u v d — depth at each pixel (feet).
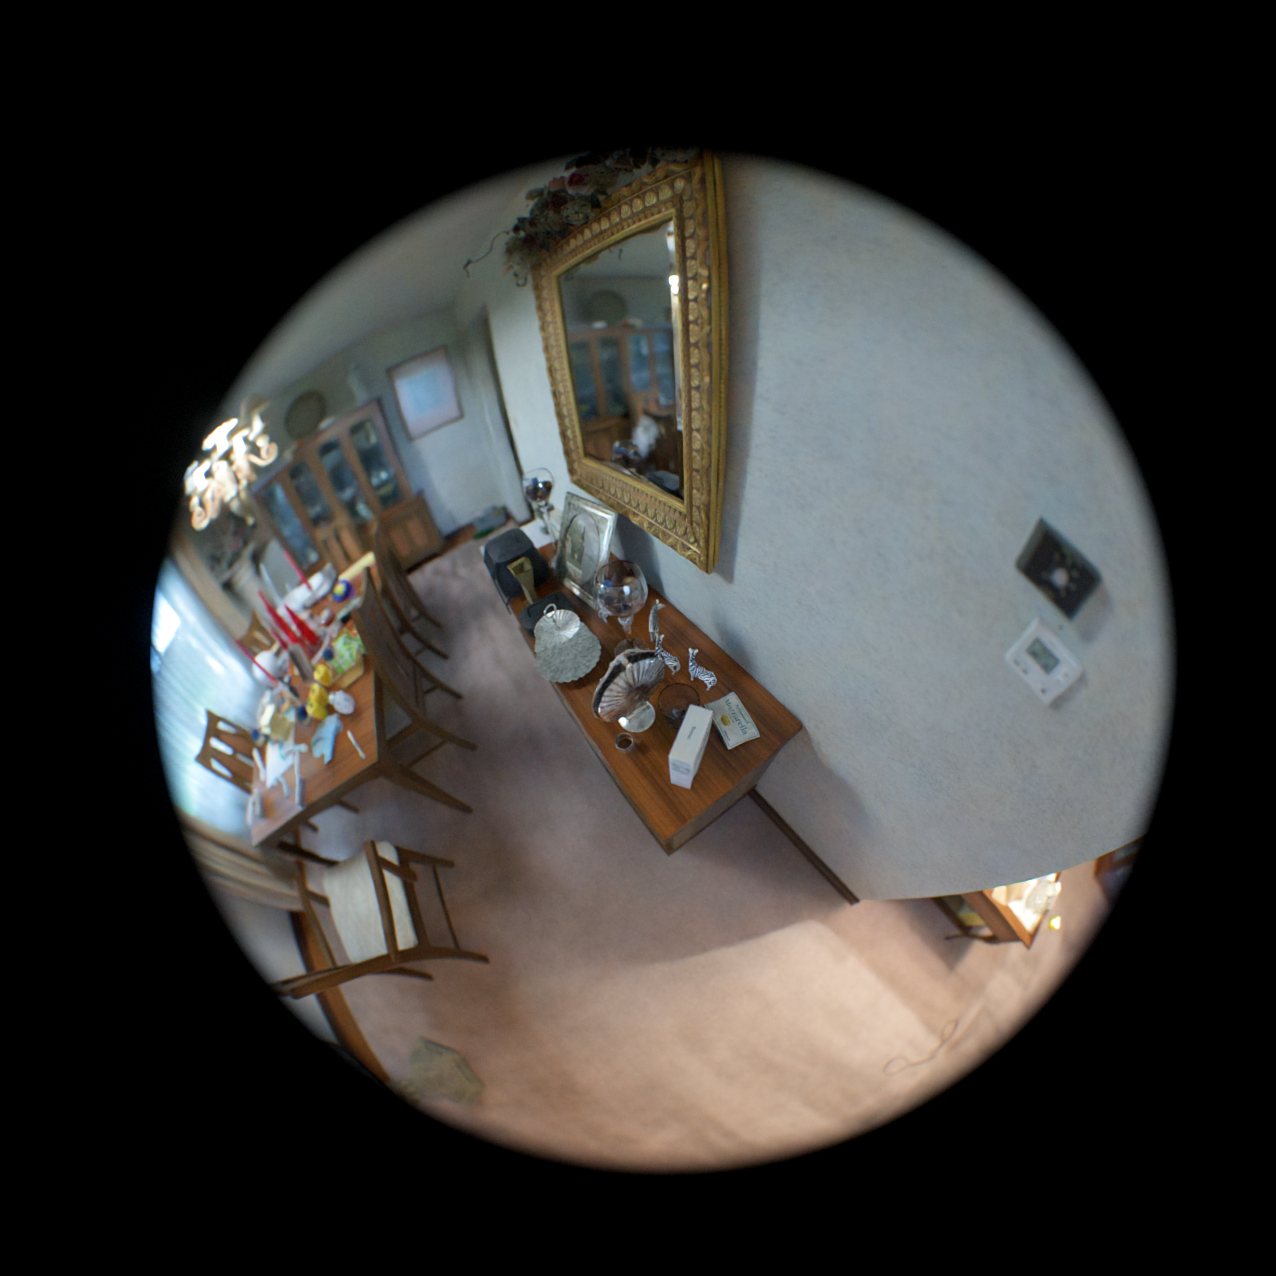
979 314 0.339
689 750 2.082
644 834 4.458
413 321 4.218
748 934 3.469
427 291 2.868
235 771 2.151
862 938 3.154
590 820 4.595
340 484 6.065
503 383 4.581
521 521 9.760
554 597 3.630
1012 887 1.699
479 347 5.201
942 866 1.847
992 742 1.235
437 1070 1.337
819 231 0.485
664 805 2.450
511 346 3.451
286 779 2.339
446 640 6.985
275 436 3.348
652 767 2.648
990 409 0.595
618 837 4.436
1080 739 0.693
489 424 7.053
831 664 2.193
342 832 4.014
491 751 5.290
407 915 2.324
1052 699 0.788
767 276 0.867
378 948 1.928
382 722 3.225
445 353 5.636
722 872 4.063
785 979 2.969
